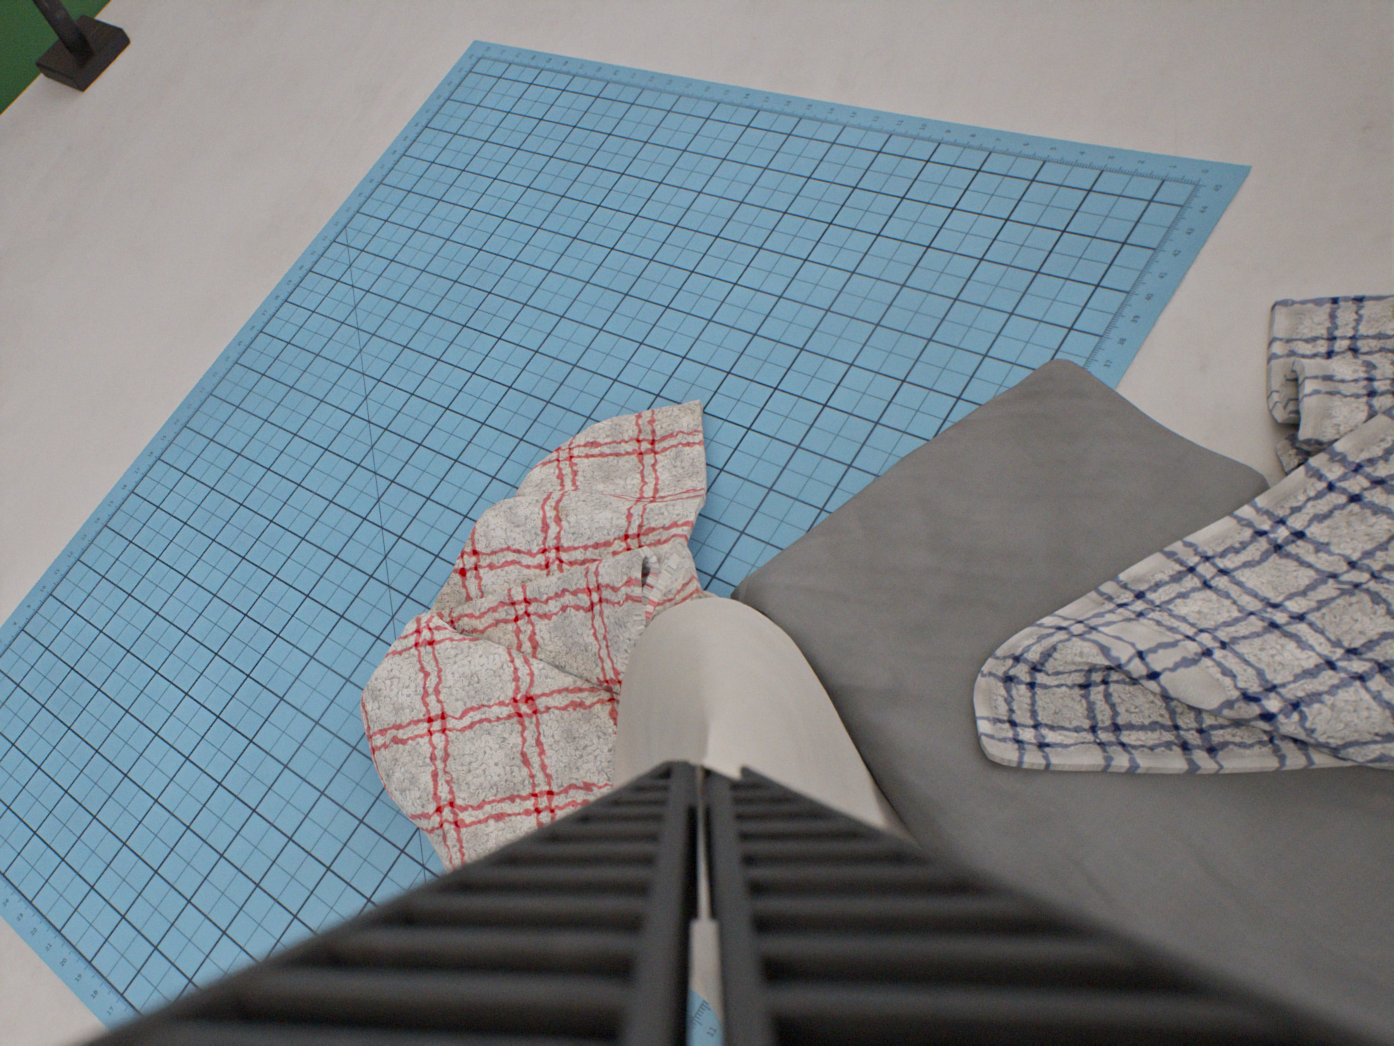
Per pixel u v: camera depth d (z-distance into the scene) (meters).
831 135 0.478
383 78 0.616
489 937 0.067
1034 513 0.354
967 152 0.449
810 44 0.512
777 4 0.531
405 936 0.069
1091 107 0.441
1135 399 0.380
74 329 0.610
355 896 0.394
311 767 0.425
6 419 0.595
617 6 0.573
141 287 0.606
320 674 0.443
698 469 0.408
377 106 0.606
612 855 0.090
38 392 0.596
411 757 0.378
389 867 0.395
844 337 0.429
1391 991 0.259
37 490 0.559
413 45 0.620
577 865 0.091
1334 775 0.304
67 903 0.436
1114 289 0.398
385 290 0.532
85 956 0.422
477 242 0.525
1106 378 0.384
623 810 0.109
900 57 0.488
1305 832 0.294
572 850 0.091
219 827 0.427
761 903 0.071
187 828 0.432
